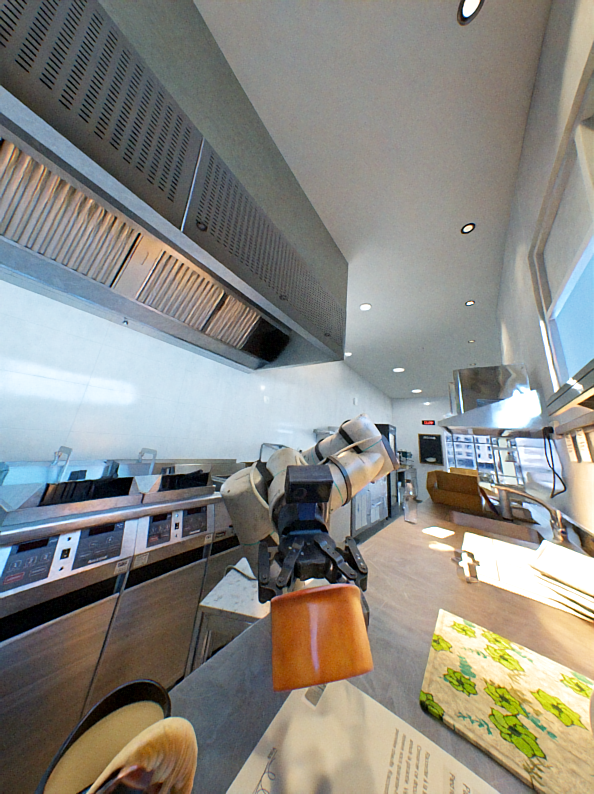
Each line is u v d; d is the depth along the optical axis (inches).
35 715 34.00
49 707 34.87
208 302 74.53
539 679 16.65
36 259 51.53
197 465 80.27
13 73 25.46
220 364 98.26
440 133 56.47
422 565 30.09
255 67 49.68
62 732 35.80
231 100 49.15
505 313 91.86
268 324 102.59
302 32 45.65
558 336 49.50
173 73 39.39
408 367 198.70
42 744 34.50
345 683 14.47
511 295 78.46
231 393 101.44
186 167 39.10
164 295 66.56
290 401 134.59
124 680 40.92
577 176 38.84
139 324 69.73
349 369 208.32
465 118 54.18
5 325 55.00
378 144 58.75
